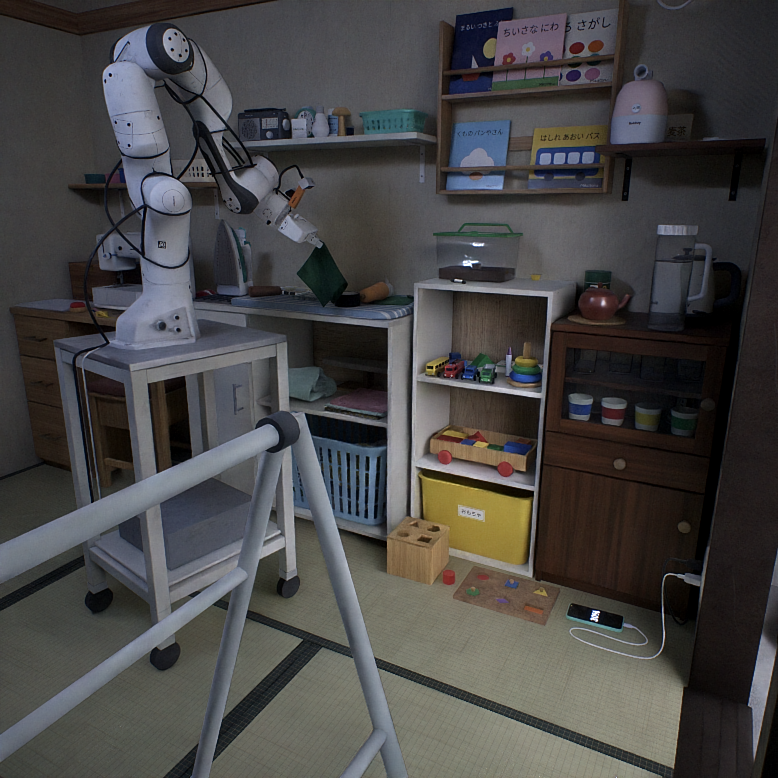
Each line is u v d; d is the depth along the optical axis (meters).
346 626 0.478
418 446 2.053
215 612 1.769
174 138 2.591
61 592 1.857
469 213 2.082
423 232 2.175
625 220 1.865
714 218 1.757
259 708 1.431
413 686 1.499
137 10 2.500
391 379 1.916
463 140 2.012
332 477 2.157
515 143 1.952
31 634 1.674
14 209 2.553
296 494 2.257
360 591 1.870
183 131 2.561
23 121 2.539
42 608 1.783
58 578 1.927
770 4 1.589
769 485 1.313
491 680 1.520
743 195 1.712
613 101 1.729
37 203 2.633
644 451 1.665
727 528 1.372
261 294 2.154
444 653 1.611
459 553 2.051
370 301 2.006
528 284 1.868
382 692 0.489
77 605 1.797
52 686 1.493
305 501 2.248
